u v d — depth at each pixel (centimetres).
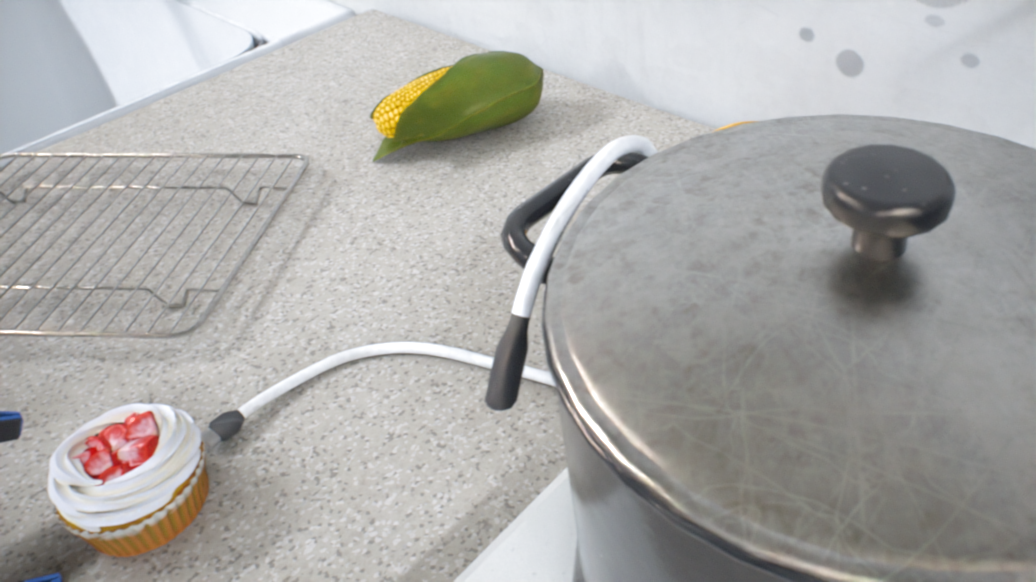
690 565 21.5
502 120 72.3
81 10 128.7
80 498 41.9
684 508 20.4
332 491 46.1
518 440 47.9
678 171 30.6
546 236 30.3
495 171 69.4
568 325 25.3
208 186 67.2
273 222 65.7
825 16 62.9
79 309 59.1
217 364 54.1
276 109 79.7
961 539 19.1
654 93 77.6
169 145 75.7
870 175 23.9
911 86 61.2
